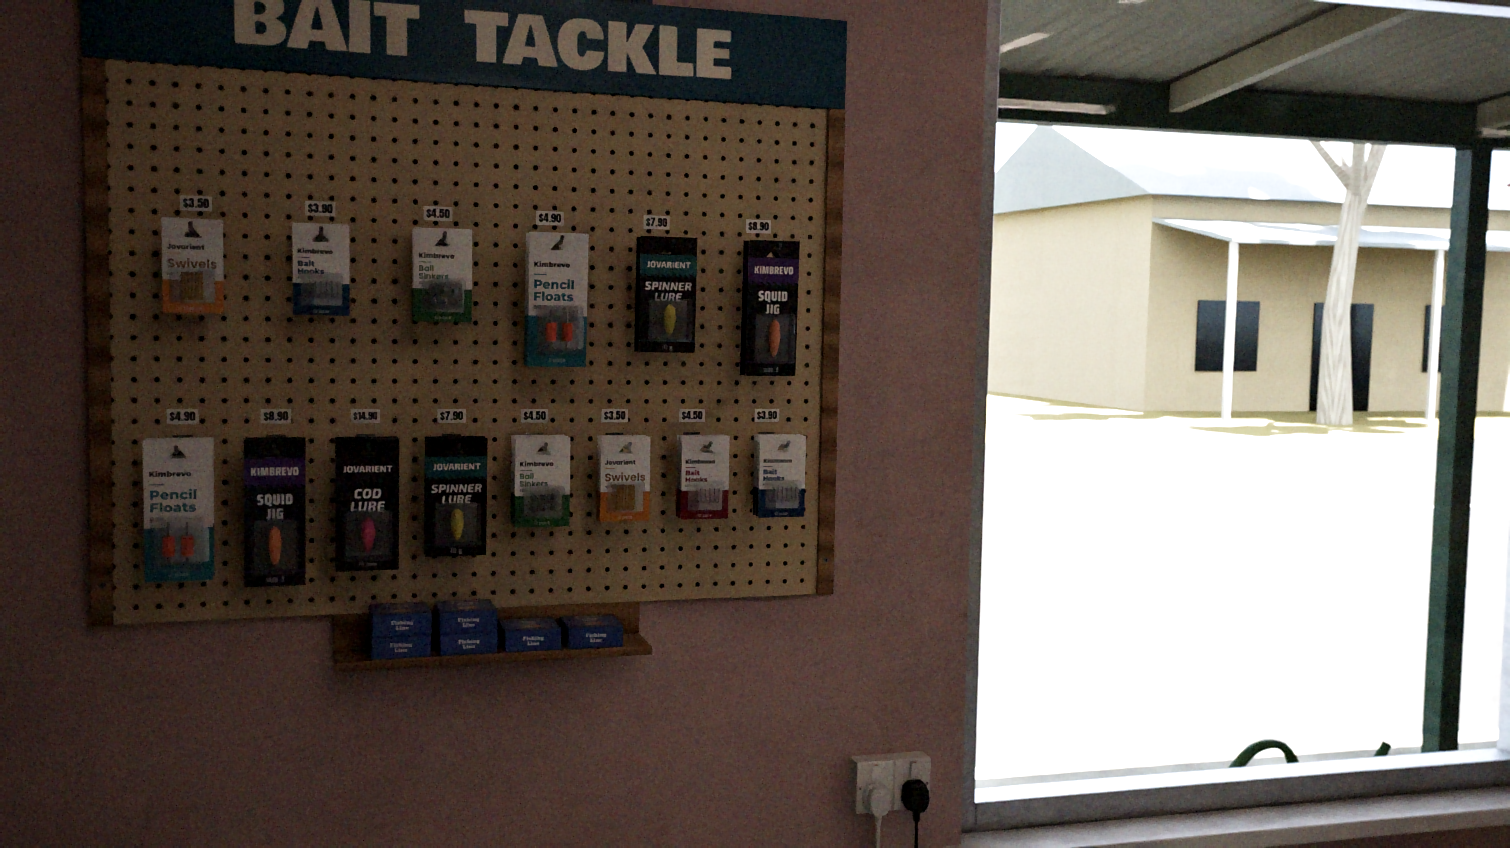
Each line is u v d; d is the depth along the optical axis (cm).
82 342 176.0
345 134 181.5
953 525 212.3
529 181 188.6
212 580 180.9
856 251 204.5
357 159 182.1
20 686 177.0
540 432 191.6
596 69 189.6
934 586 212.1
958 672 214.4
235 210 178.4
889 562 209.7
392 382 185.5
